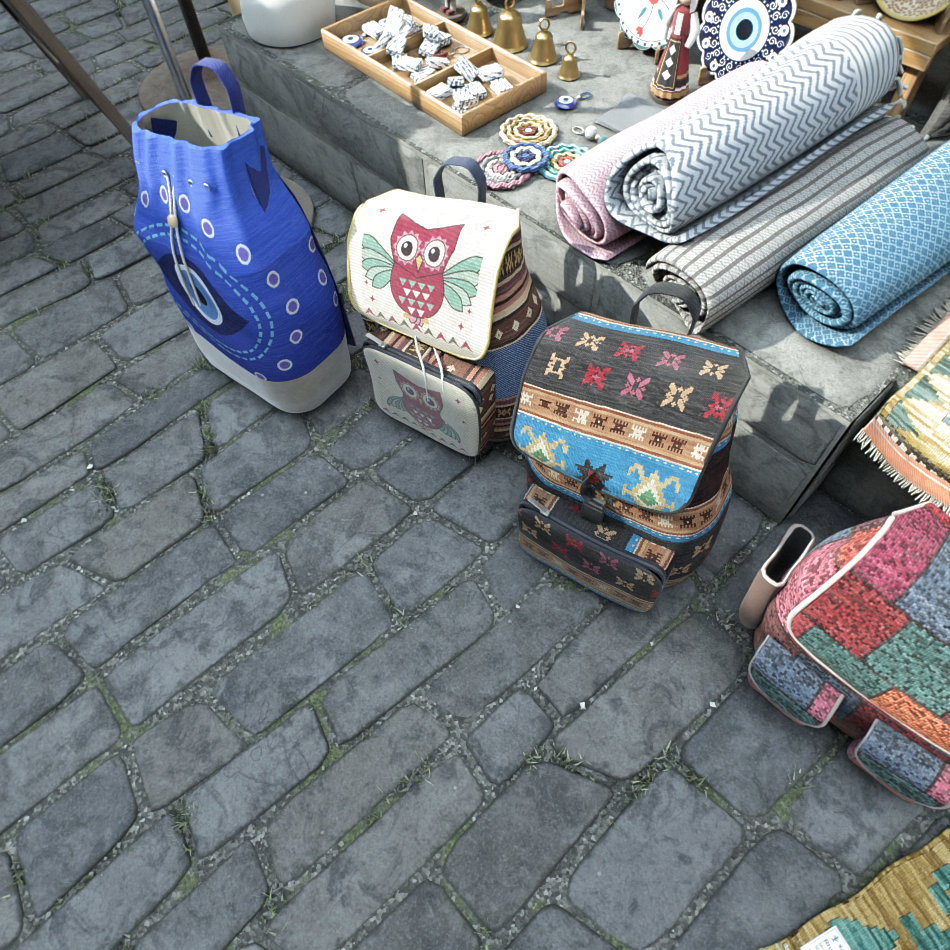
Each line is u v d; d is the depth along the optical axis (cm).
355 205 145.5
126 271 141.9
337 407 120.7
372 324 110.1
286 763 89.4
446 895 81.1
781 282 91.0
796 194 91.4
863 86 90.7
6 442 119.8
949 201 88.7
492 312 90.4
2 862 84.5
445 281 91.7
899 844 82.4
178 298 108.6
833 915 78.0
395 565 104.0
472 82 123.0
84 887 82.8
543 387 79.0
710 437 72.8
